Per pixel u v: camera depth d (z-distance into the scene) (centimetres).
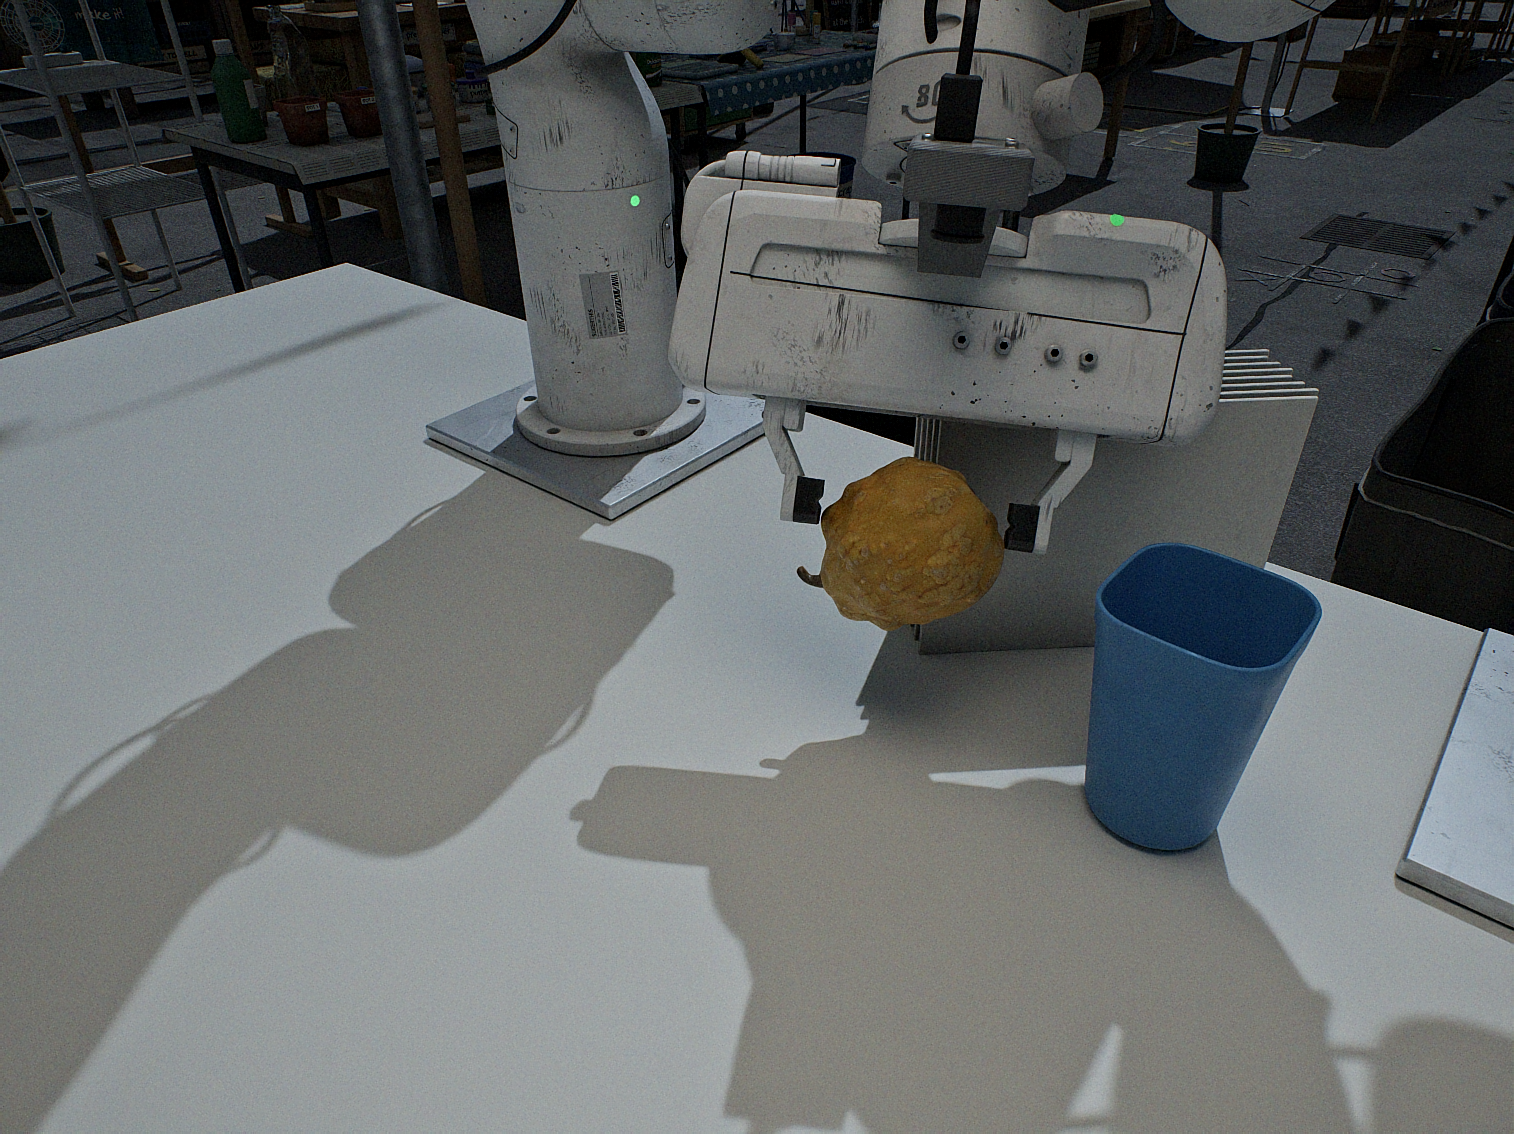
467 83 260.6
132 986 34.0
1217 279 34.9
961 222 30.8
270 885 37.4
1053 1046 31.8
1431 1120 29.7
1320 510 225.9
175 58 650.2
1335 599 51.2
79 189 315.0
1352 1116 29.9
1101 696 35.9
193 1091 31.0
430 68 168.7
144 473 64.2
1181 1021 32.4
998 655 47.9
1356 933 35.0
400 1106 30.5
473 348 80.9
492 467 64.2
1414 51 731.0
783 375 37.7
